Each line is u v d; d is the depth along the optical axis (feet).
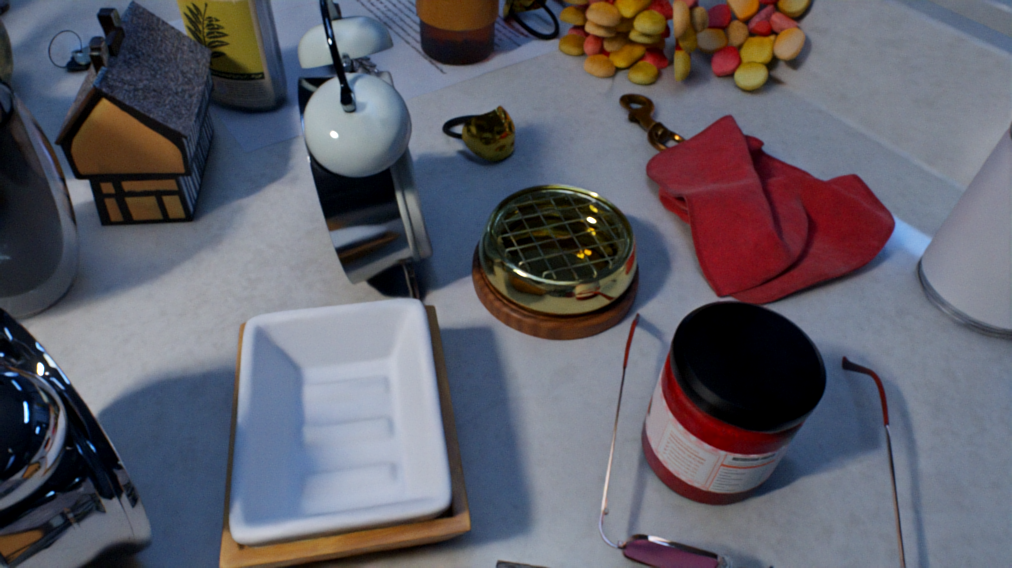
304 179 1.592
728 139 1.611
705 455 1.013
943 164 1.738
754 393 0.946
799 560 1.064
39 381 0.738
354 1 2.175
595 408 1.225
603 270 1.292
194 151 1.425
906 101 1.787
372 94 1.048
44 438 0.706
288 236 1.466
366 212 1.147
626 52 1.965
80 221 1.459
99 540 0.839
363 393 1.122
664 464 1.096
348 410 1.107
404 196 1.156
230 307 1.328
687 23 1.796
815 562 1.063
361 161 1.045
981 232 1.305
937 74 1.738
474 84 1.901
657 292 1.421
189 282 1.364
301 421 1.088
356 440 1.068
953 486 1.164
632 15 1.854
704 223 1.457
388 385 1.139
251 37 1.602
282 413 1.070
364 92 1.048
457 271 1.427
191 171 1.398
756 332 1.019
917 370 1.325
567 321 1.306
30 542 0.768
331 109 1.039
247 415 0.991
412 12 2.151
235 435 0.971
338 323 1.133
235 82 1.677
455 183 1.615
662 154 1.668
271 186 1.569
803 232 1.474
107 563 1.001
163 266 1.388
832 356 1.336
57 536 0.790
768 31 1.942
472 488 1.110
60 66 1.816
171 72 1.409
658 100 1.902
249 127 1.709
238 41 1.602
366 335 1.149
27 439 0.693
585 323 1.304
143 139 1.331
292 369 1.142
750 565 1.054
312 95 1.070
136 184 1.395
